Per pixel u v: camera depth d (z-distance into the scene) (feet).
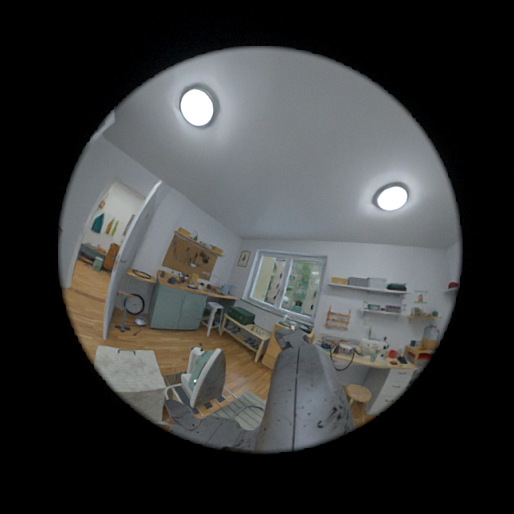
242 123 2.215
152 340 3.271
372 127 1.172
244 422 0.461
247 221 7.894
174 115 1.828
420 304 2.389
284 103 1.512
